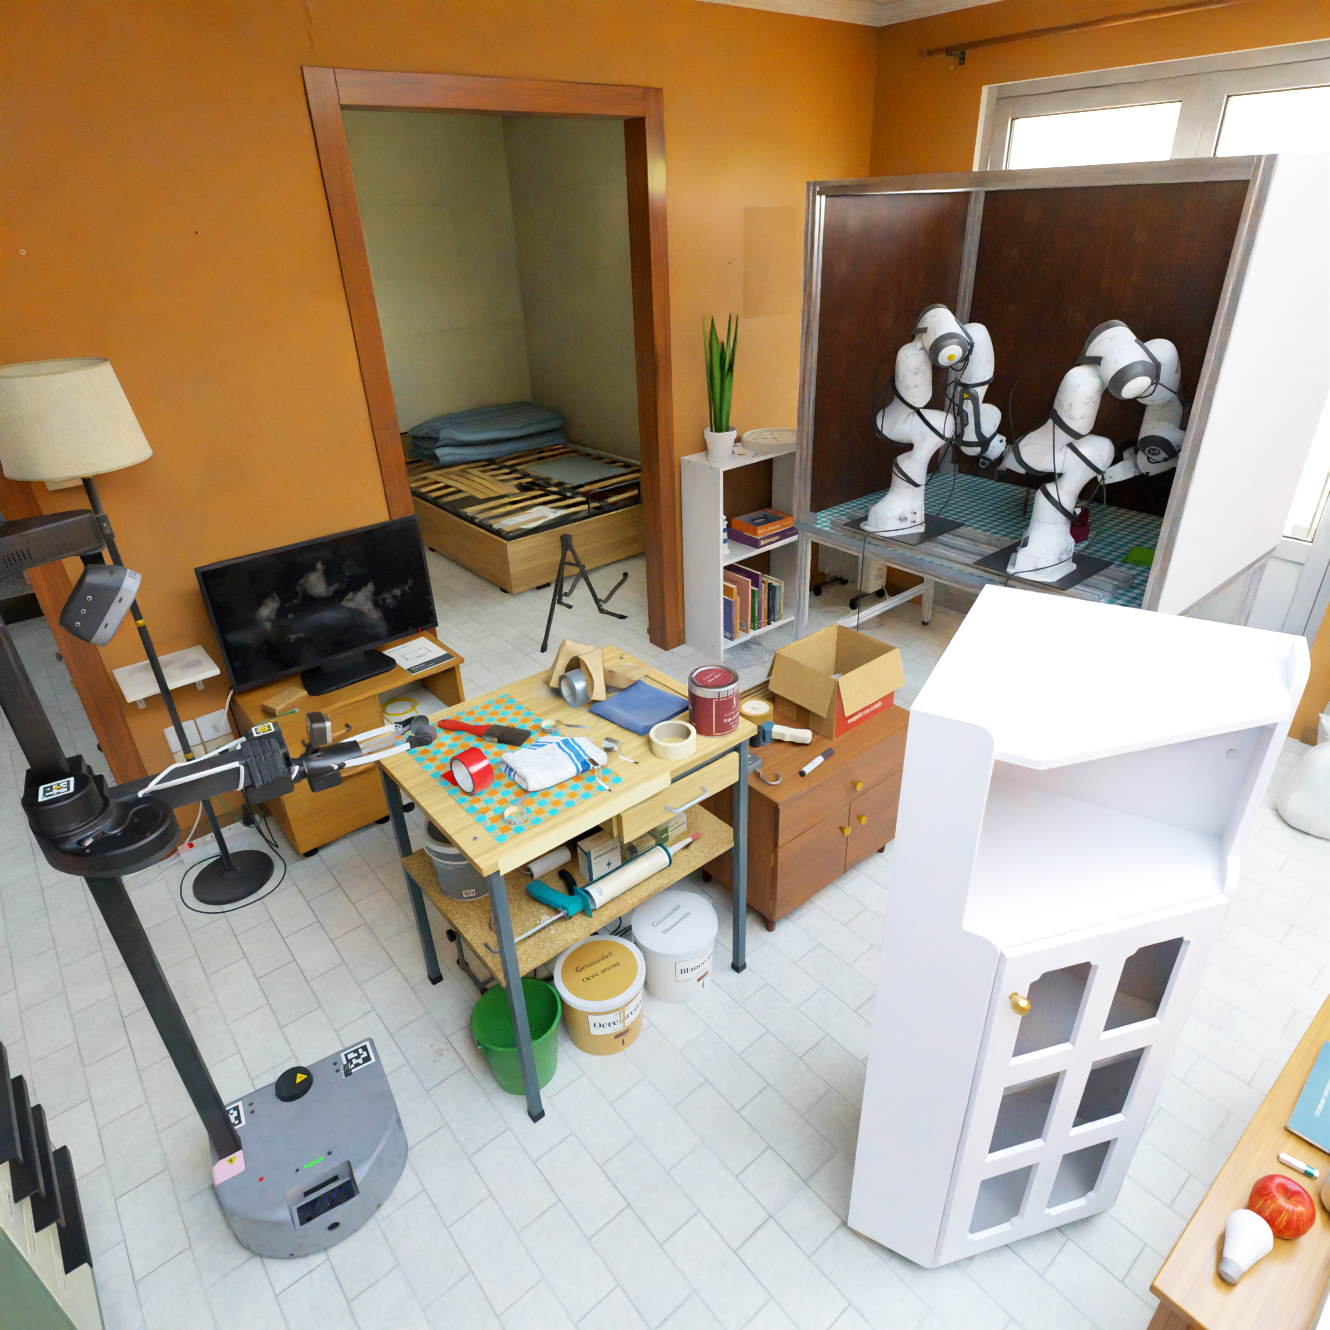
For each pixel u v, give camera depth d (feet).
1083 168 6.536
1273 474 7.996
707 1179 5.638
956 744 3.364
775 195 10.805
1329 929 7.343
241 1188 5.166
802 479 9.852
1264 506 8.168
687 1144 5.854
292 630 8.046
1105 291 9.506
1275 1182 3.962
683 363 10.798
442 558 16.115
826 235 8.896
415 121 16.727
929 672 11.586
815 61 10.476
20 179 6.237
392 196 16.937
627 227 15.892
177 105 6.670
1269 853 8.208
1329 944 7.197
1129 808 4.537
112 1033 6.824
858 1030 6.615
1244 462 7.317
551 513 14.779
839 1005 6.828
